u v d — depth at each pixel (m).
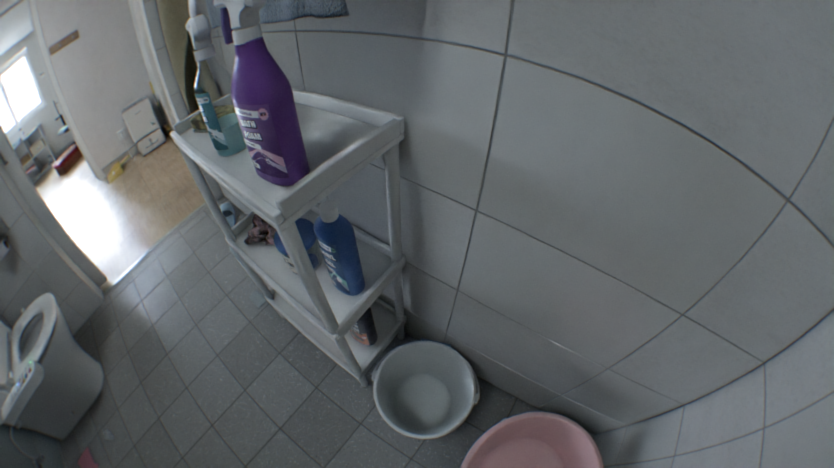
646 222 0.303
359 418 0.824
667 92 0.206
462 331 0.774
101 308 0.956
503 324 0.636
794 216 0.143
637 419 0.548
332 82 0.481
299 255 0.368
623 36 0.204
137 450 0.571
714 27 0.132
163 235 1.333
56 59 0.882
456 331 0.795
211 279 1.161
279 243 0.602
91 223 1.384
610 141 0.281
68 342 0.543
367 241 0.727
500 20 0.270
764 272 0.199
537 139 0.339
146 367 0.821
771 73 0.108
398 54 0.374
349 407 0.848
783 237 0.163
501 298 0.582
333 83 0.481
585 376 0.573
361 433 0.789
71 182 1.820
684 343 0.347
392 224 0.584
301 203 0.328
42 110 1.813
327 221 0.489
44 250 0.611
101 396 0.660
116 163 1.865
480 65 0.321
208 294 1.105
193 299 1.079
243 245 0.723
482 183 0.438
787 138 0.122
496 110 0.350
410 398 0.872
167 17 0.487
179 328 0.973
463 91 0.358
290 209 0.317
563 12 0.226
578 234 0.383
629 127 0.257
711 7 0.123
